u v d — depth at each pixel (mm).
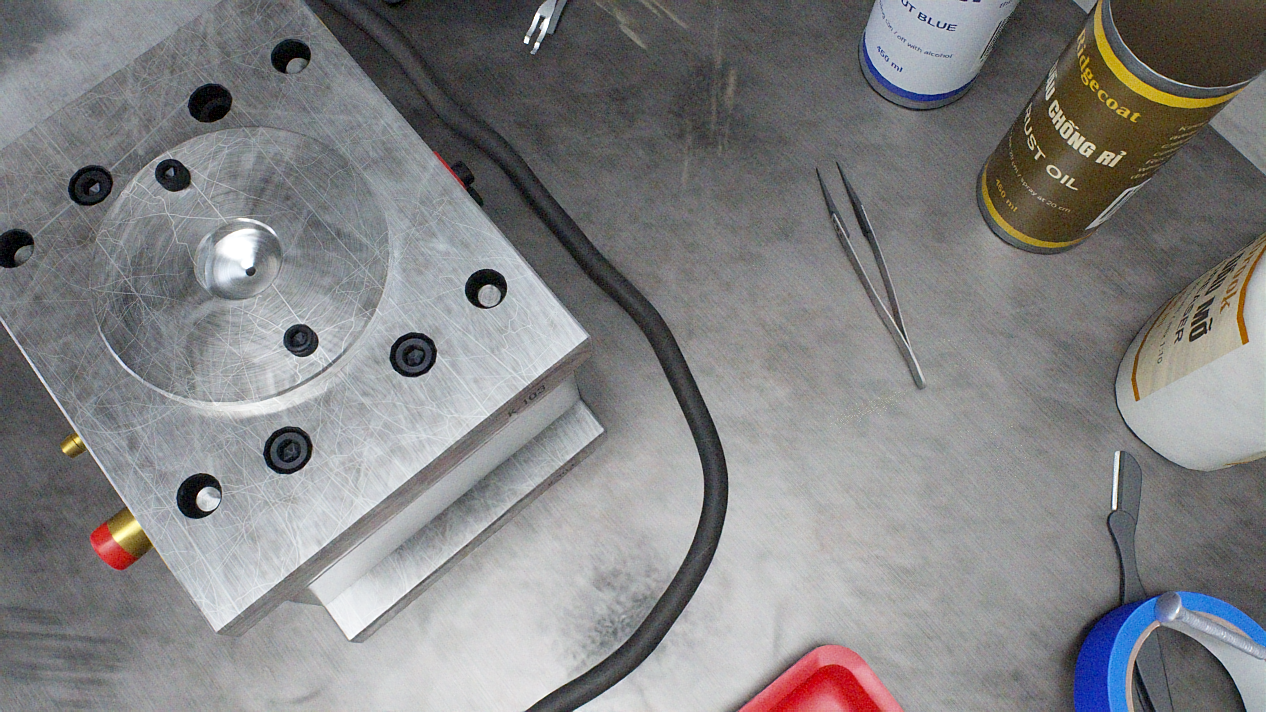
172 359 337
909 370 518
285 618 486
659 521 497
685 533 495
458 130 549
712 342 523
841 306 527
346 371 344
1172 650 479
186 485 336
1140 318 524
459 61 570
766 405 513
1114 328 523
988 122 556
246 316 341
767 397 514
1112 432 508
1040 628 482
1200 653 478
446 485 448
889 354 520
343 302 342
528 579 490
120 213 352
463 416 339
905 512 497
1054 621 483
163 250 348
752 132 556
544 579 490
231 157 357
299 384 335
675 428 510
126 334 340
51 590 491
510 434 455
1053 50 568
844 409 512
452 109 548
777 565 491
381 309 347
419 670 479
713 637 482
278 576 325
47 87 563
